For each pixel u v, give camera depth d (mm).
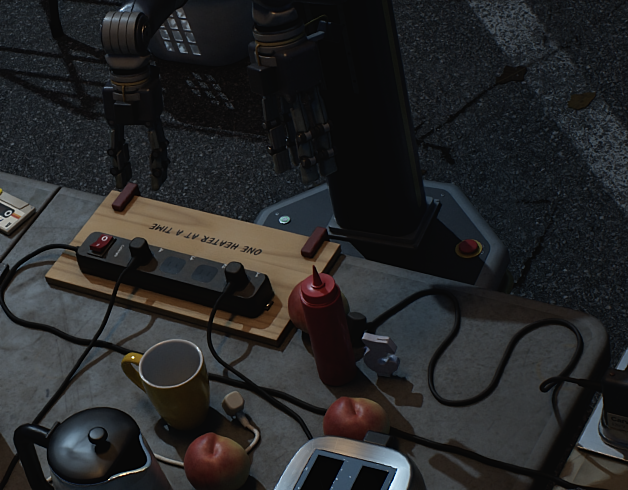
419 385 2465
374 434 2214
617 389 2223
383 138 3182
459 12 4205
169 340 2494
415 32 4194
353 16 3012
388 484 2119
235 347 2602
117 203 2849
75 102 4329
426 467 2363
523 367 2441
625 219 3607
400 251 3335
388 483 2120
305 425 2457
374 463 2146
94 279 2756
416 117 3982
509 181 3767
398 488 2112
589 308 3466
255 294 2596
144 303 2692
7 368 2688
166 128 4173
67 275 2777
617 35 4008
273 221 3478
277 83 2277
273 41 2252
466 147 3873
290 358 2560
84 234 2835
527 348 2463
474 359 2473
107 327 2696
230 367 2549
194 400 2458
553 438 2347
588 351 2433
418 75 4082
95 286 2744
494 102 3953
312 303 2403
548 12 4124
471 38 4127
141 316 2695
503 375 2440
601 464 2297
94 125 4248
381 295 2602
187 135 4136
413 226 3330
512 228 3668
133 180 4072
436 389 2452
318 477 2188
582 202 3671
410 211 3305
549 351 2450
